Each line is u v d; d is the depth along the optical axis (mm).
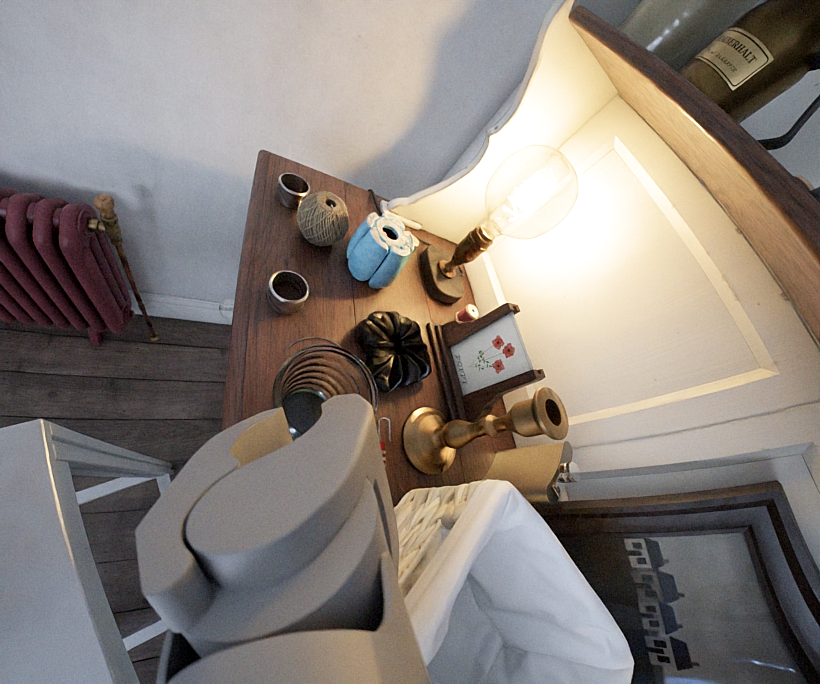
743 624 184
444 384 392
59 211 487
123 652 199
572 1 241
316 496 72
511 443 430
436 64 483
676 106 179
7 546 166
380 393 338
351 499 81
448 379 399
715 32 202
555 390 395
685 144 225
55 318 699
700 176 251
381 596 72
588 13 233
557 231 412
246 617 53
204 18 359
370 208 482
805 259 131
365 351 340
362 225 347
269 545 58
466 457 370
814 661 152
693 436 254
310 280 350
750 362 226
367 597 66
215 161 584
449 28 431
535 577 214
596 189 365
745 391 223
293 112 525
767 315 213
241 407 252
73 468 289
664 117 226
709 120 160
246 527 64
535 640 230
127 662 197
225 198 675
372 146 619
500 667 237
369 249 340
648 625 234
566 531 306
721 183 202
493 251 518
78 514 229
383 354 335
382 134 597
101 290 657
